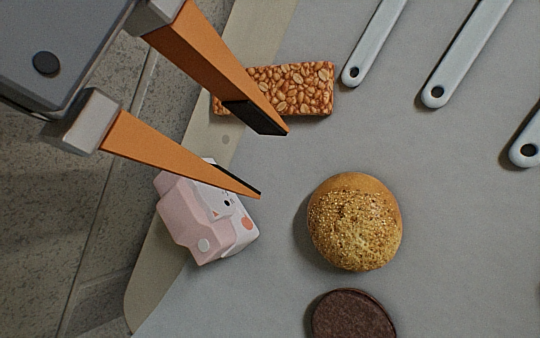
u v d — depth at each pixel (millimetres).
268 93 299
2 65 85
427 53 248
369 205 240
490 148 230
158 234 393
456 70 233
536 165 218
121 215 378
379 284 268
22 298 327
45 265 330
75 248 349
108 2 100
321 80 274
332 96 280
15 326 337
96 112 113
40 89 91
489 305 232
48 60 90
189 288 358
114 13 102
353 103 276
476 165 234
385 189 250
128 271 440
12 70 87
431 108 247
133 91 312
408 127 255
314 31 291
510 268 226
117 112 119
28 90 90
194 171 146
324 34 287
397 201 260
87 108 111
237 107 175
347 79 271
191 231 280
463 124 237
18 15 87
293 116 303
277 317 313
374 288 270
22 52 88
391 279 264
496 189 229
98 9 99
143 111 332
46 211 302
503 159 226
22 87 89
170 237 384
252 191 171
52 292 354
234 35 334
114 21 102
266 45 316
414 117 253
